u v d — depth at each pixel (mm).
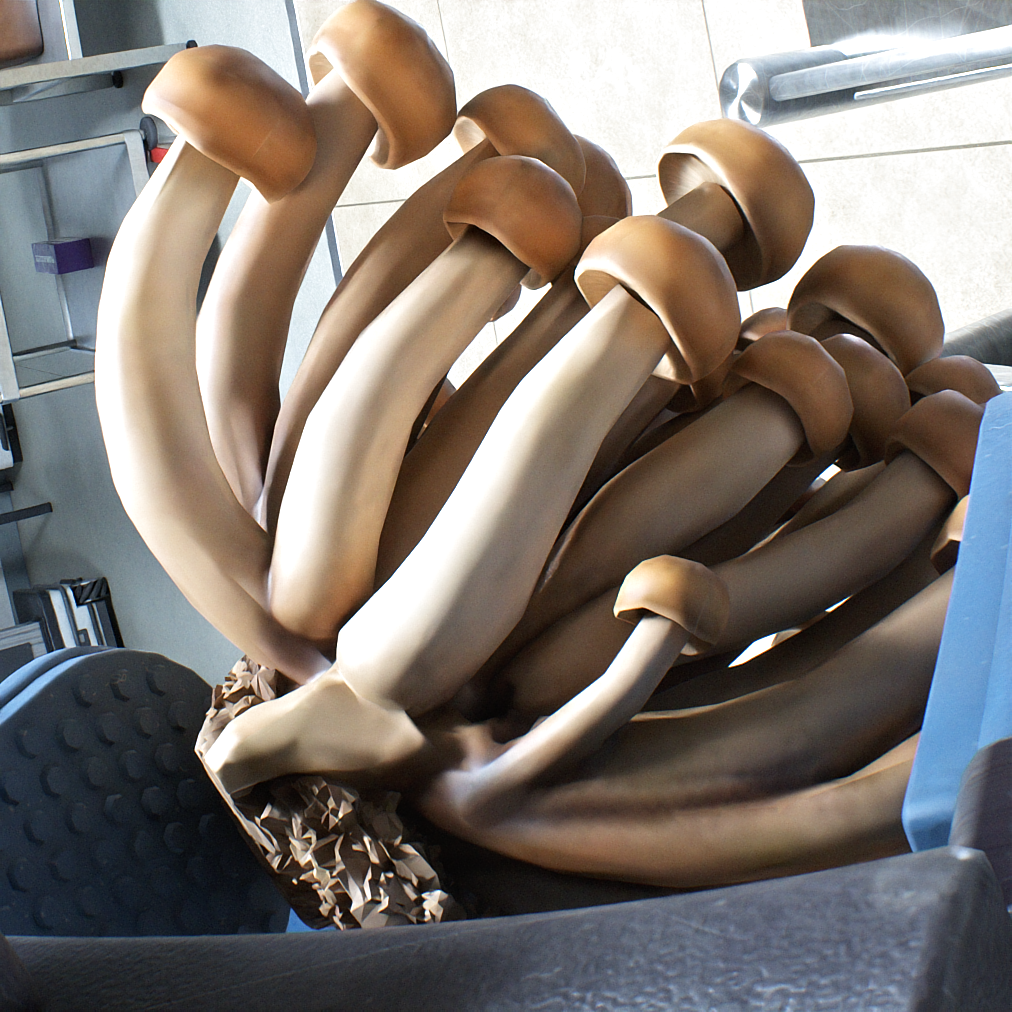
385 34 133
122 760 123
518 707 103
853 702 95
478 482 105
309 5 2635
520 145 136
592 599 109
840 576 107
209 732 108
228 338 131
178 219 126
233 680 112
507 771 97
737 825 91
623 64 1882
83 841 117
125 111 3604
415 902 97
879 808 88
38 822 113
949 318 1454
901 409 124
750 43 1661
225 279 134
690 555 118
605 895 101
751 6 1647
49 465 4960
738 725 95
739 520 120
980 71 405
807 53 449
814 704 95
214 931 124
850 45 451
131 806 123
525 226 123
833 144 1570
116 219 3190
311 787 102
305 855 102
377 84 132
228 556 113
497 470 105
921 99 1440
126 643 4545
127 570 4356
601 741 95
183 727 130
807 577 107
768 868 89
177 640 4051
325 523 110
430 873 97
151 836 123
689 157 155
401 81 132
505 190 124
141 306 122
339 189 137
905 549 110
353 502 111
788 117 443
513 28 2088
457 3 2206
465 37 2204
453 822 99
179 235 125
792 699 96
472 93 2216
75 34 3008
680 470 112
